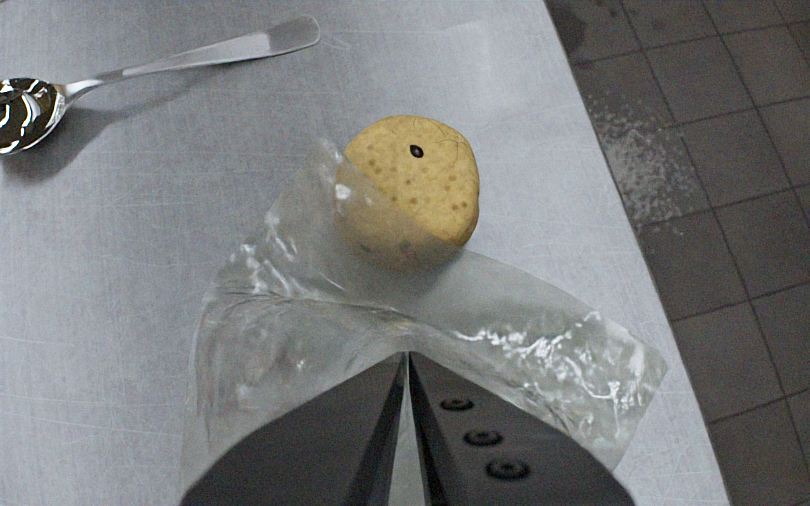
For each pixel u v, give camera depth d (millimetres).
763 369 1129
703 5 1384
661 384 253
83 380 260
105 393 258
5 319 269
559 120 292
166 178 288
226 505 69
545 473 76
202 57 300
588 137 289
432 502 110
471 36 308
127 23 317
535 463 79
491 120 293
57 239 280
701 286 1181
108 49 312
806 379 1120
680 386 253
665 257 1201
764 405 1108
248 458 80
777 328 1152
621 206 278
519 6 313
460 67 303
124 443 252
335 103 298
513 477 75
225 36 312
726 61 1336
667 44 1352
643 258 270
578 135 290
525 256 272
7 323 268
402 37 309
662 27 1366
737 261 1195
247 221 280
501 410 99
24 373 261
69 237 280
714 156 1265
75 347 264
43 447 251
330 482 75
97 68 309
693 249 1204
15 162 294
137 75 292
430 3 315
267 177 287
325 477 76
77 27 318
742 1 1388
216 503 69
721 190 1241
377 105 297
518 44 306
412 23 311
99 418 255
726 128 1284
